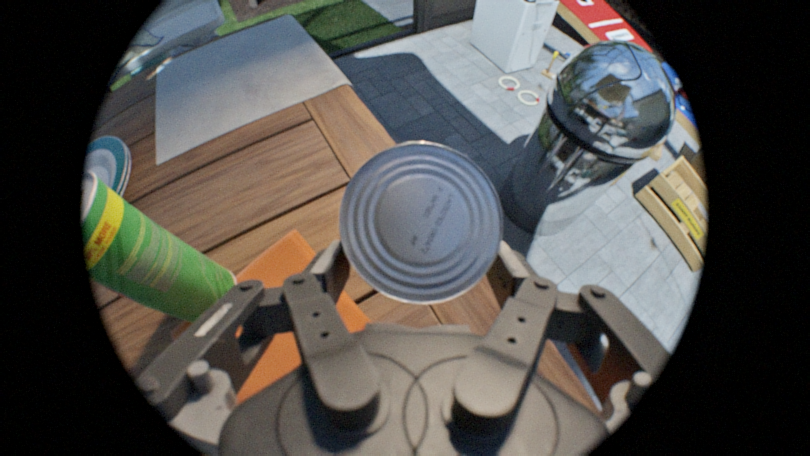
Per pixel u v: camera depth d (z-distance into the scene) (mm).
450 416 50
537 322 68
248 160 381
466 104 1525
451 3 1881
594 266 1035
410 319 271
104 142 383
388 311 275
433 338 73
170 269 199
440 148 132
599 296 84
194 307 231
